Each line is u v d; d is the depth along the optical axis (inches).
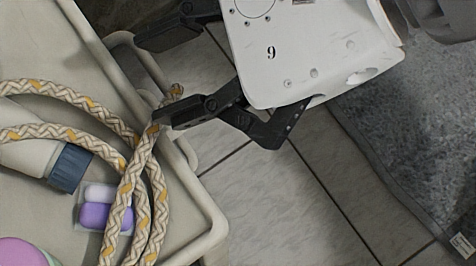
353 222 55.30
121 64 57.94
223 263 32.27
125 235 26.43
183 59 58.04
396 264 54.63
